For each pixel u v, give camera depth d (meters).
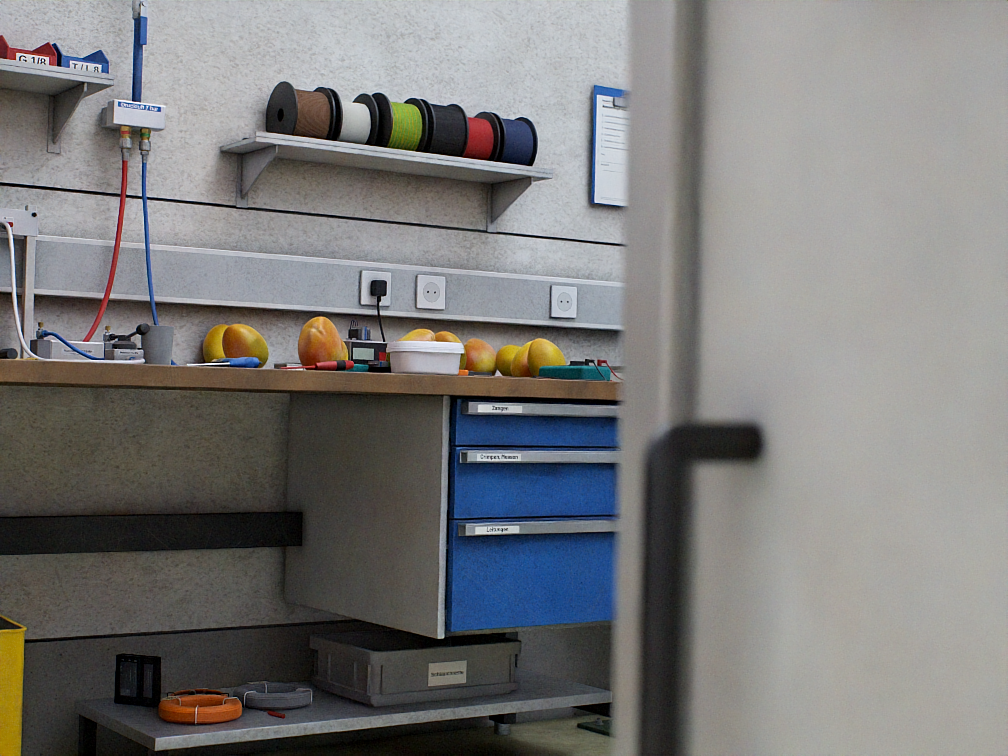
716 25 0.845
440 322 4.145
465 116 3.976
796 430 0.784
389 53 4.064
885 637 0.730
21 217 3.435
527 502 3.400
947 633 0.700
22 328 3.450
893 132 0.737
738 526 0.817
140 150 3.613
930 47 0.719
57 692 3.564
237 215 3.822
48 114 3.562
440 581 3.300
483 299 4.157
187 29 3.753
